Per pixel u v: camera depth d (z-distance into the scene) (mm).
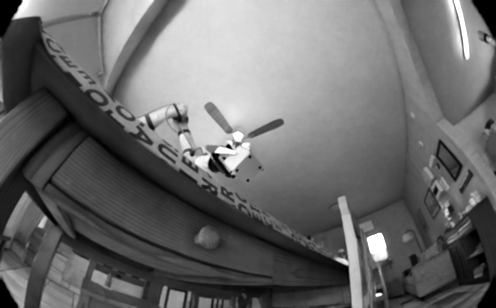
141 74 1762
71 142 159
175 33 1443
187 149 742
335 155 2572
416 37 1095
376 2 962
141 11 1017
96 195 163
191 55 1635
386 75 1563
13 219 529
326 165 2744
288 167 2820
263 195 3439
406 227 3057
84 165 162
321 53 1541
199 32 1453
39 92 113
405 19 861
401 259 2681
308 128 2255
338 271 832
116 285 1401
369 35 1283
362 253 661
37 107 110
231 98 2013
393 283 2262
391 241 3166
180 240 236
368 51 1416
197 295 956
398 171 2770
